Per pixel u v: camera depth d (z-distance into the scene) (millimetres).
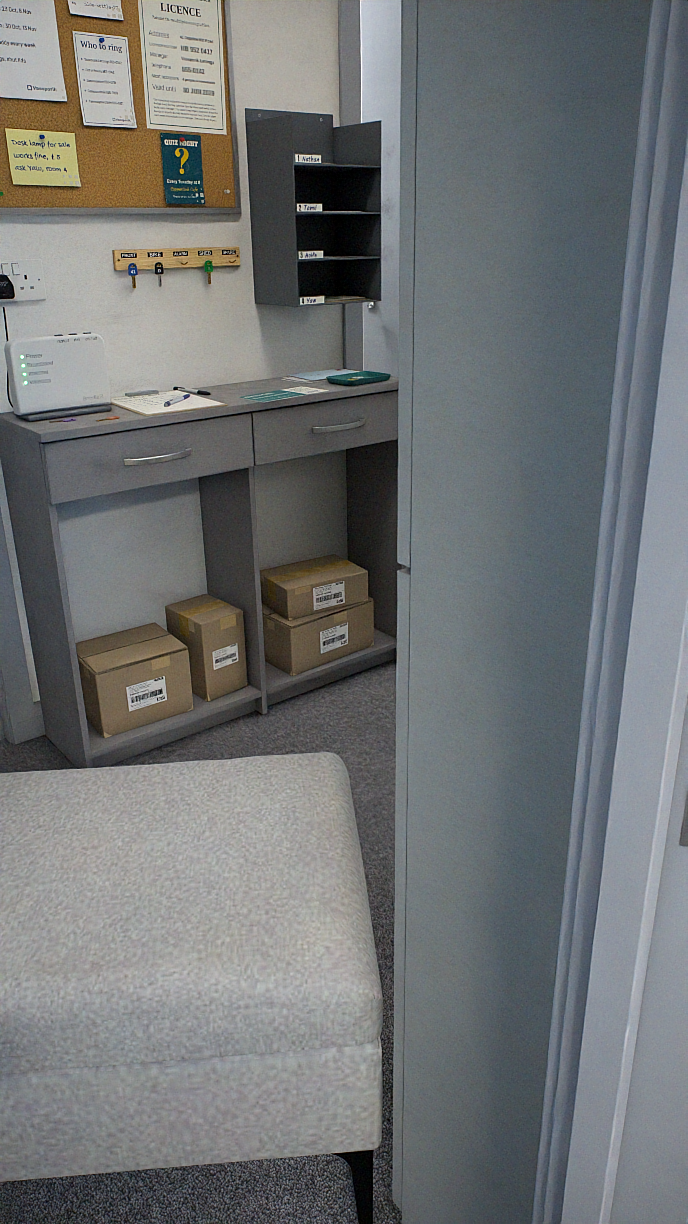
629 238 416
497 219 609
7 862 1186
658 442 410
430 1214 1040
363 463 2597
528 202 586
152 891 1130
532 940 771
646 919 493
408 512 761
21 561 2120
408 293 695
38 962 1022
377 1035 1032
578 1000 567
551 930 749
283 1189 1224
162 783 1351
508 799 750
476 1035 874
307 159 2126
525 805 735
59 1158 1051
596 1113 563
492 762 754
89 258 2075
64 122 1945
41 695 2271
